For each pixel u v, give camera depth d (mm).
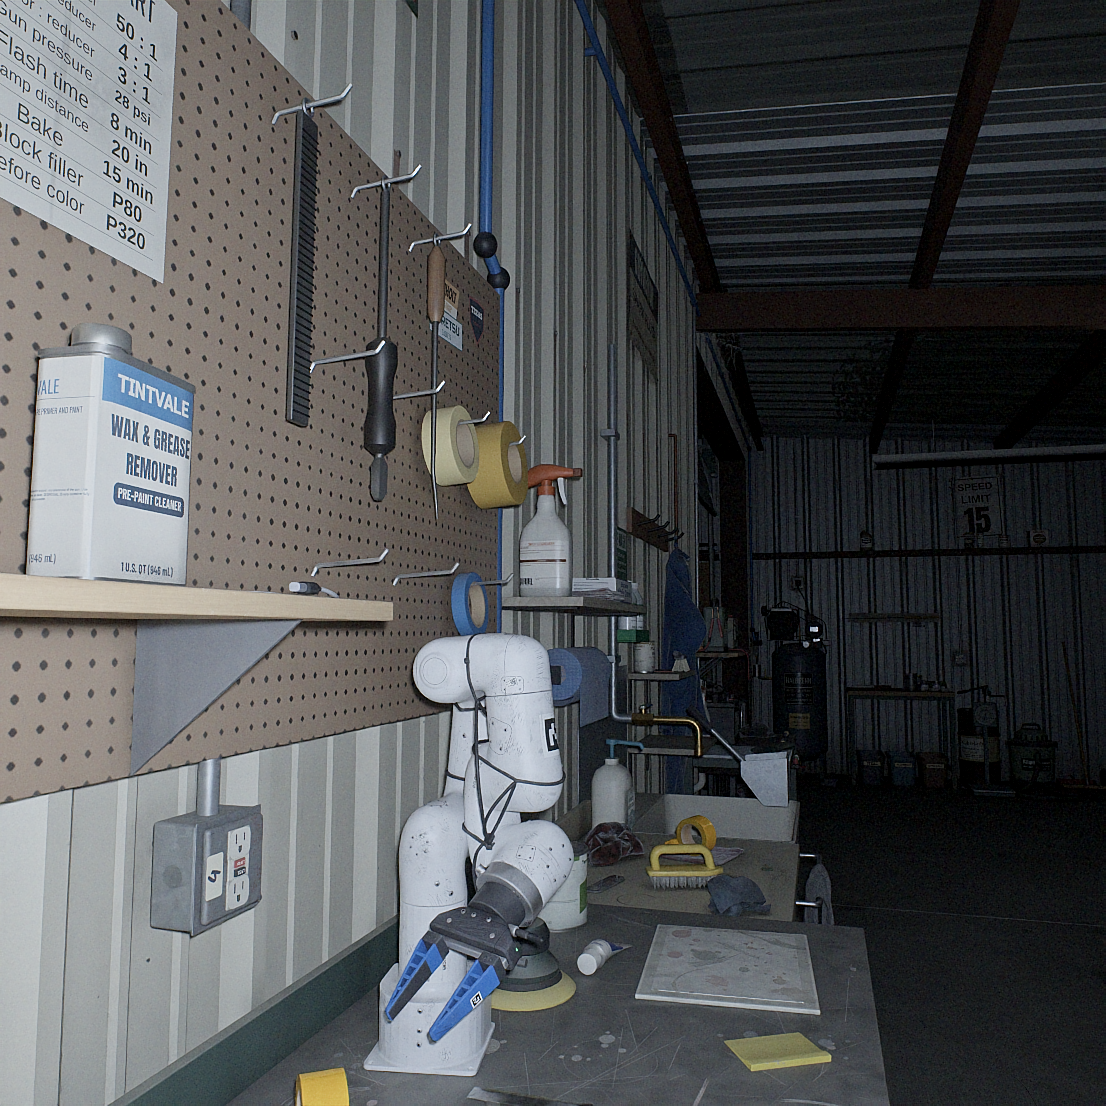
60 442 598
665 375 4087
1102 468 8433
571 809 2451
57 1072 766
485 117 1752
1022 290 4549
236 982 1022
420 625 1391
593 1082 971
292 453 1061
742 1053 1033
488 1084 966
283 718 1030
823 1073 991
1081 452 7063
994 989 3480
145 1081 828
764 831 2845
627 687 3087
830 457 9169
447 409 1399
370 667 1233
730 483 8629
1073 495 8471
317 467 1114
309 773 1203
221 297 939
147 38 839
